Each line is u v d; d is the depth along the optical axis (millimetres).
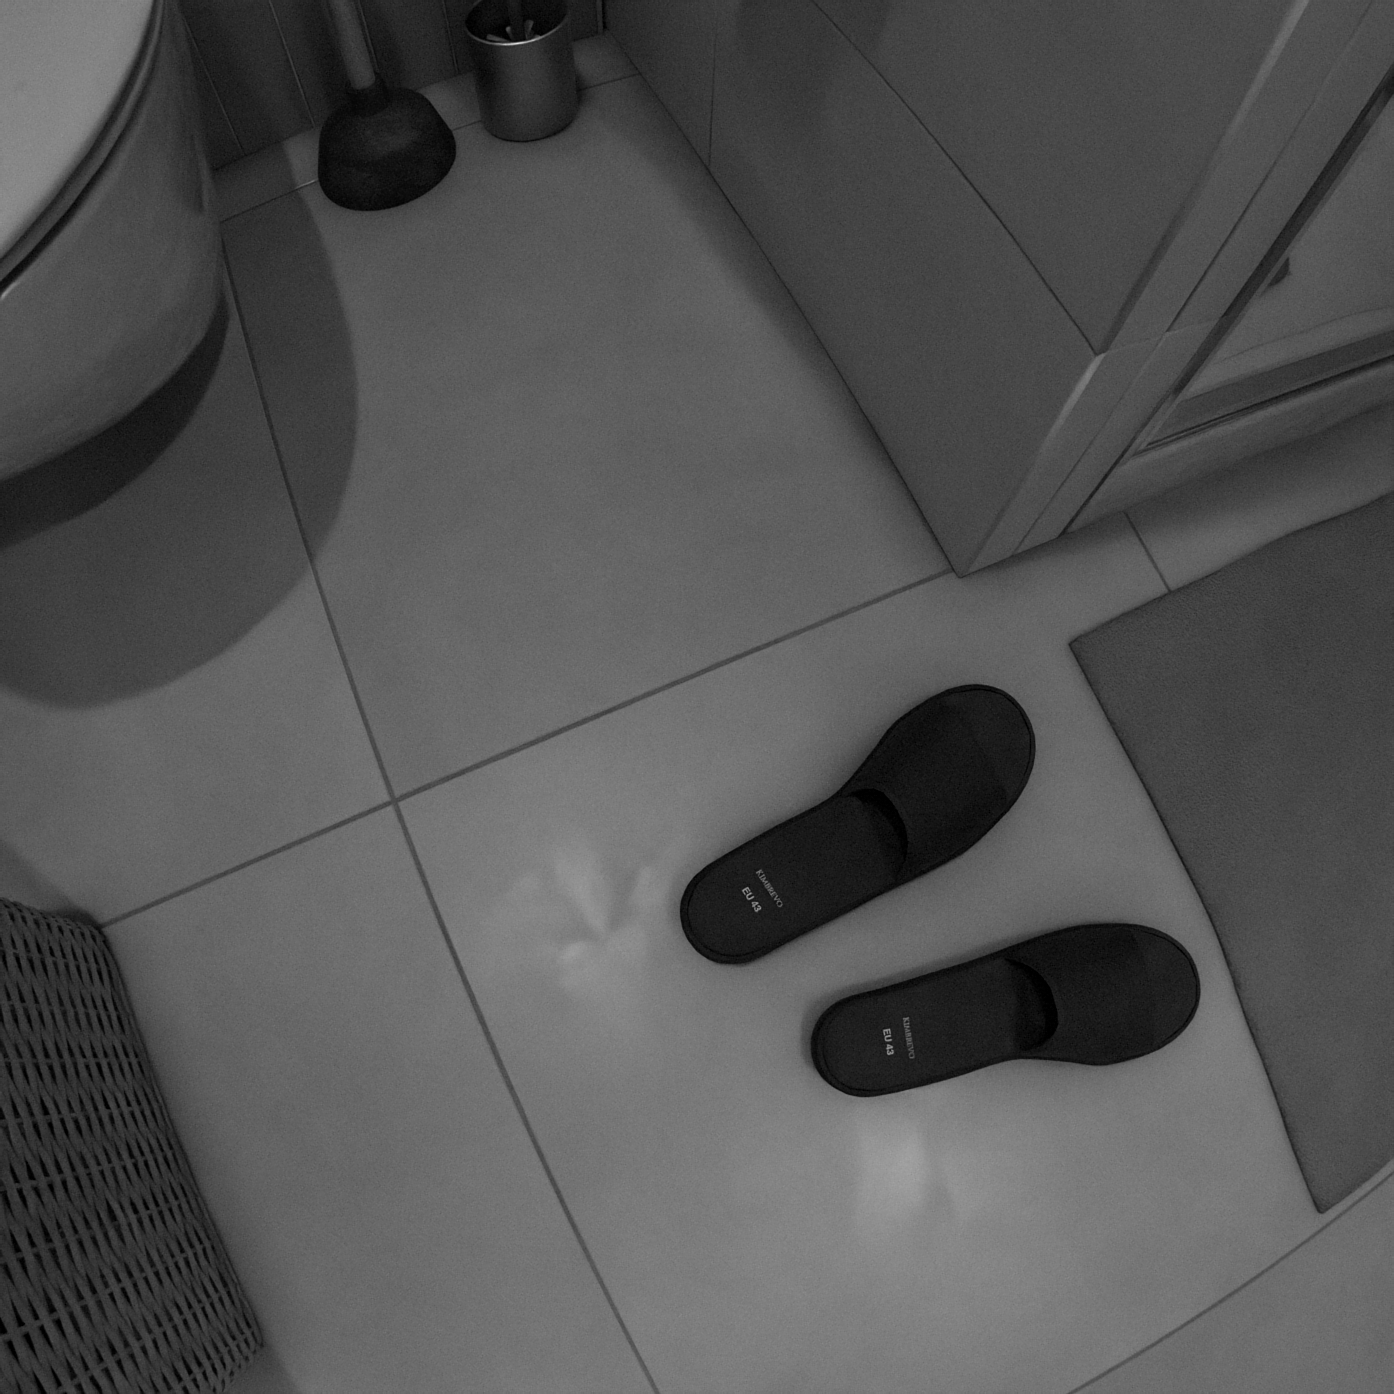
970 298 580
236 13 729
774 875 692
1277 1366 616
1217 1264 643
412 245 861
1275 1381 613
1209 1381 616
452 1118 674
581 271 852
